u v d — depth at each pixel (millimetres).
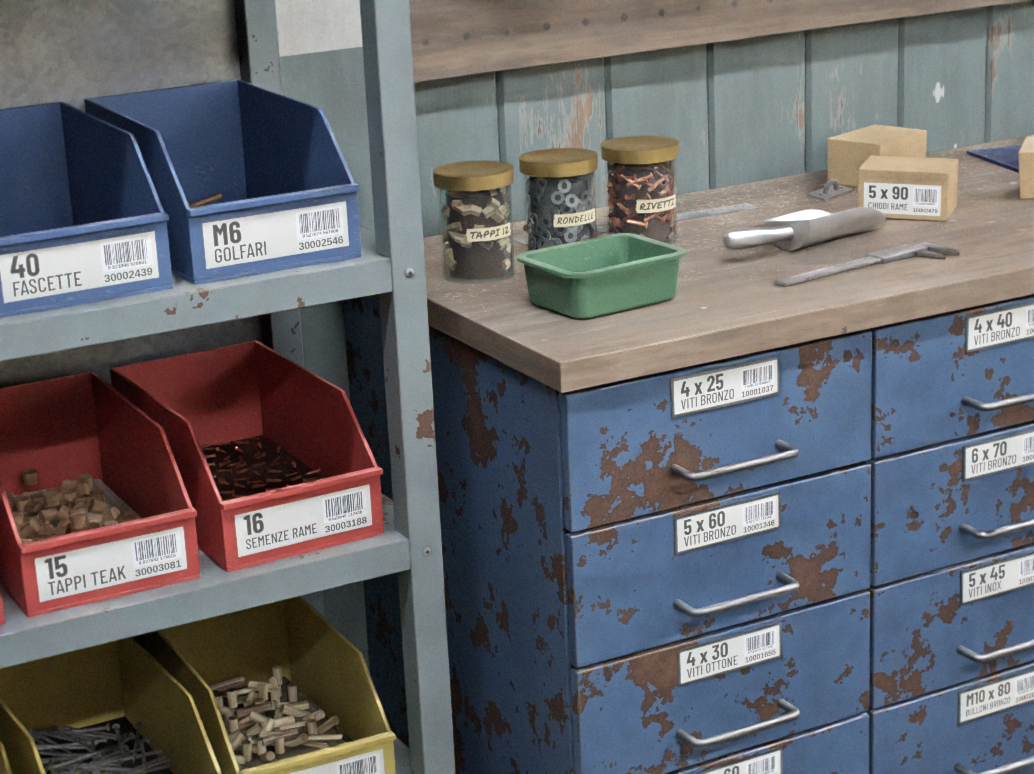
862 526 2155
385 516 2132
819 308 2050
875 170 2366
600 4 2400
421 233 1992
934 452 2176
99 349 2246
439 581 2098
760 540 2097
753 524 2085
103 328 1869
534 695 2120
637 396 1984
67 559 1933
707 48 2526
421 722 2131
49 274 1857
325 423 2153
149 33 2186
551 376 1942
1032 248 2230
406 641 2125
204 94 2185
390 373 2035
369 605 2474
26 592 1923
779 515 2098
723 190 2558
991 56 2727
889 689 2229
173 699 2152
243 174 2227
